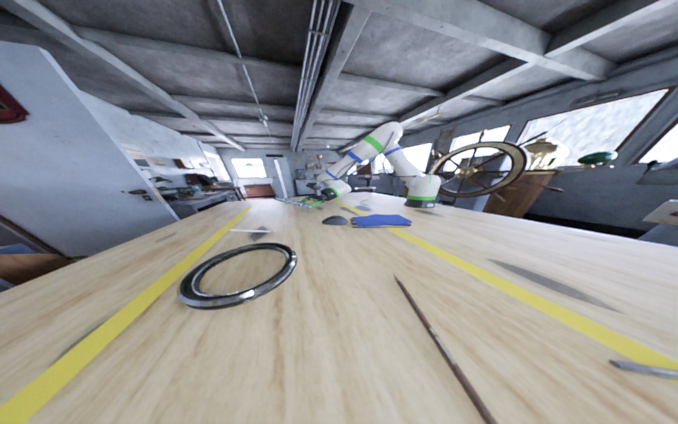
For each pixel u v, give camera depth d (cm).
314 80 124.5
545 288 21.8
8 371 14.2
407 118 219.0
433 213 63.7
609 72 129.7
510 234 40.5
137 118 191.6
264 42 97.0
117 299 22.5
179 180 238.1
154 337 16.8
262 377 13.1
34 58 65.8
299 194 509.7
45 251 103.8
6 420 11.2
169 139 239.3
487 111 214.9
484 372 13.0
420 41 100.1
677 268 25.1
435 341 15.2
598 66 123.7
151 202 104.9
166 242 42.9
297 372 13.4
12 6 66.0
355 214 66.4
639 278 23.1
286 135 313.8
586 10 83.9
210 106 179.0
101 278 27.6
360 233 44.7
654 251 30.2
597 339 15.1
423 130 308.4
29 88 69.0
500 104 192.9
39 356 15.3
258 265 30.0
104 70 116.3
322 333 16.6
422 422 10.5
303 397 11.9
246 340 16.2
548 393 11.6
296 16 81.9
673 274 23.7
